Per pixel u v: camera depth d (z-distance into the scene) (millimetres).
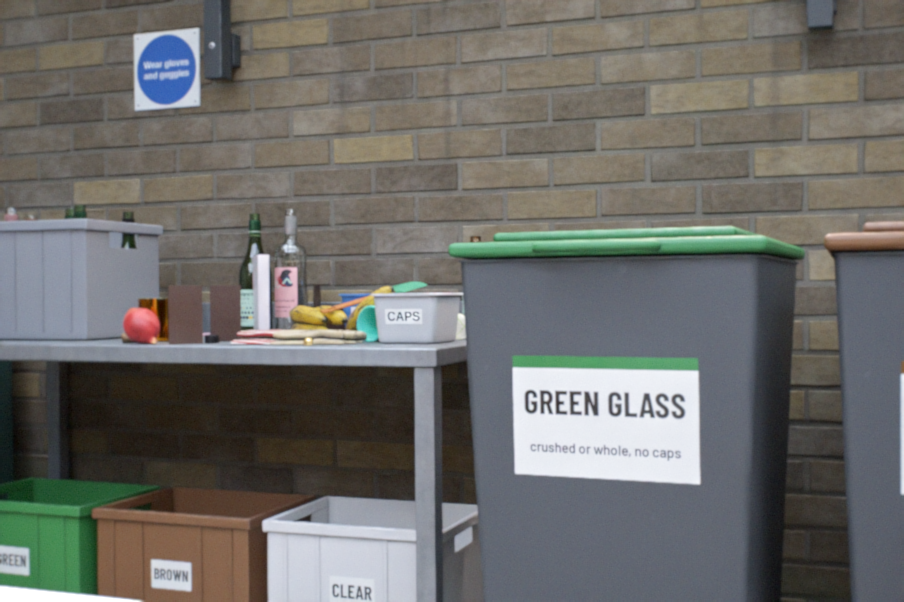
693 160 2492
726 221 2469
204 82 2924
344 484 2802
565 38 2588
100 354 2319
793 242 2421
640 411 1747
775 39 2431
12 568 2592
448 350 2116
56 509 2534
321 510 2583
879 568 1639
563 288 1783
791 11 2414
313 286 2725
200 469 2948
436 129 2706
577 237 1823
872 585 1644
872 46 2360
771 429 1904
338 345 2201
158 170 2976
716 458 1708
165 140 2968
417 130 2723
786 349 2063
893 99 2350
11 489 2851
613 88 2555
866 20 2363
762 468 1815
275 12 2848
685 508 1731
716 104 2472
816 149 2401
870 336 1624
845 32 2381
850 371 1636
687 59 2494
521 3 2624
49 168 3100
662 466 1740
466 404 2687
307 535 2324
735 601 1711
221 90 2908
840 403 2393
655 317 1730
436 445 2085
